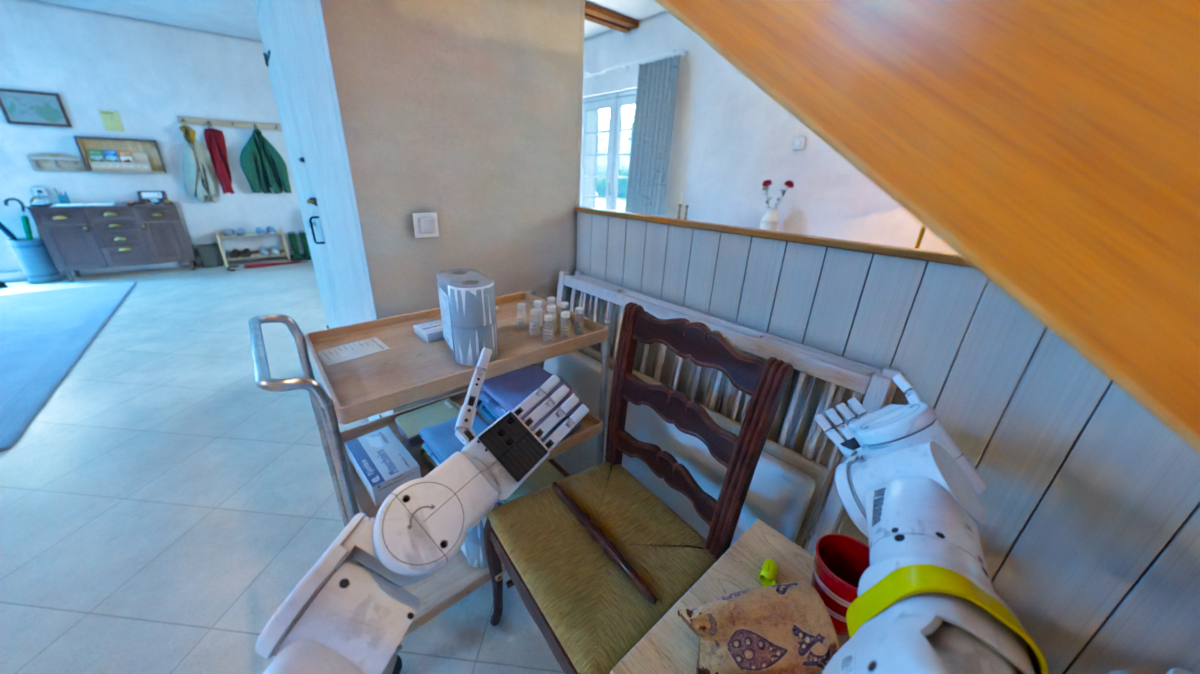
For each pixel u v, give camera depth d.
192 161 4.739
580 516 0.975
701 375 1.413
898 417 0.448
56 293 3.909
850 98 0.212
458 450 1.008
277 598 1.234
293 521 1.502
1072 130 0.159
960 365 0.864
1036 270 0.175
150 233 4.546
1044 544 0.823
